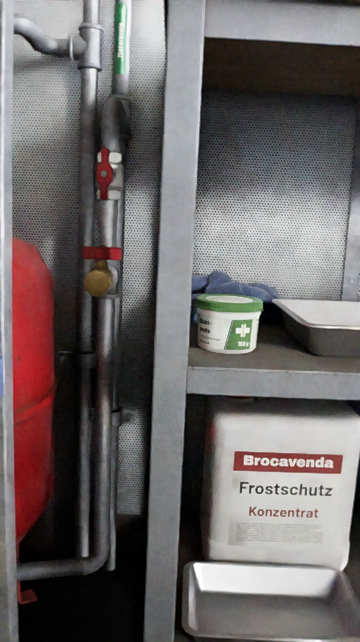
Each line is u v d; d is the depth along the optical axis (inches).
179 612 31.28
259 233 39.53
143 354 41.05
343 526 34.35
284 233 39.53
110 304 33.38
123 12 34.70
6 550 18.40
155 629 25.60
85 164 36.40
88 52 34.99
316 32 21.27
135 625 36.17
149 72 37.55
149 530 24.68
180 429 23.83
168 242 22.42
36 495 30.74
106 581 40.49
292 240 39.62
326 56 28.56
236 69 32.23
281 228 39.47
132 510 43.27
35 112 37.97
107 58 37.37
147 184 38.88
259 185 38.93
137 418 41.93
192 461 42.57
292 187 38.96
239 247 39.70
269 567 33.15
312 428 33.06
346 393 23.71
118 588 39.78
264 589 33.01
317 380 23.60
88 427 39.88
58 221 39.31
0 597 18.71
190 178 21.98
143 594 39.27
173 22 20.93
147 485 42.90
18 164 38.59
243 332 25.63
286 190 39.00
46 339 30.51
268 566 33.24
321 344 25.70
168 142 21.73
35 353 29.29
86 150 36.24
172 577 25.11
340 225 39.45
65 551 43.72
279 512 34.02
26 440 29.27
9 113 16.49
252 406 34.94
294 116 38.11
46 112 37.98
